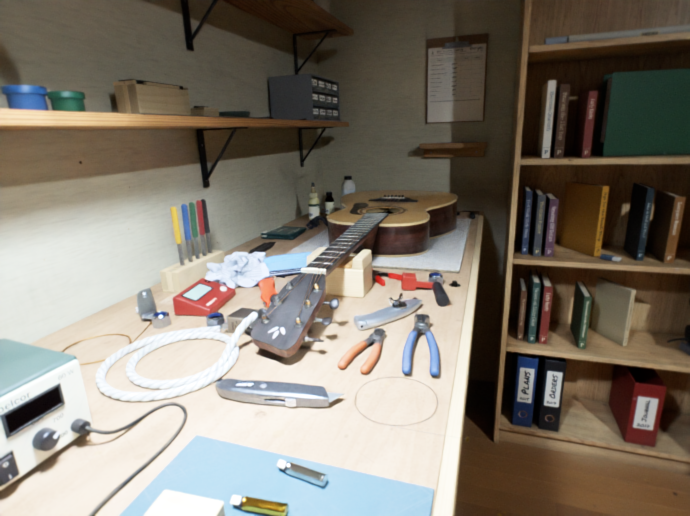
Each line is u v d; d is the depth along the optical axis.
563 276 1.692
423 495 0.377
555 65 1.506
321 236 1.324
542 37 1.496
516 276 1.751
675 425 1.624
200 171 1.113
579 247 1.522
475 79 1.621
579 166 1.569
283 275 0.992
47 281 0.736
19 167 0.681
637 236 1.412
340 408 0.506
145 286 0.952
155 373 0.595
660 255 1.409
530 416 1.627
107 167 0.839
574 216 1.528
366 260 0.845
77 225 0.784
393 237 1.061
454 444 0.441
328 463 0.421
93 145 0.806
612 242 1.603
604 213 1.430
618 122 1.334
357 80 1.771
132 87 0.792
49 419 0.427
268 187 1.463
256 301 0.842
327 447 0.443
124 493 0.394
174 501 0.341
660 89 1.295
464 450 1.656
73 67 0.759
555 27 1.476
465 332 0.683
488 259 1.800
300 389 0.514
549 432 1.610
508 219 1.562
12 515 0.375
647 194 1.349
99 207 0.827
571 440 1.583
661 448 1.512
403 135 1.773
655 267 1.345
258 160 1.389
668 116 1.313
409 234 1.061
